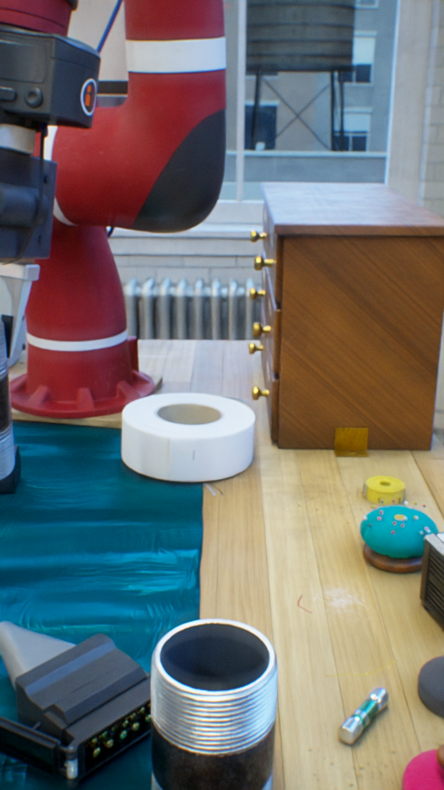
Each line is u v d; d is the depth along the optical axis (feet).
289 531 2.860
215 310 10.551
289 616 2.398
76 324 3.690
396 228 3.198
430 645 2.279
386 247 3.241
